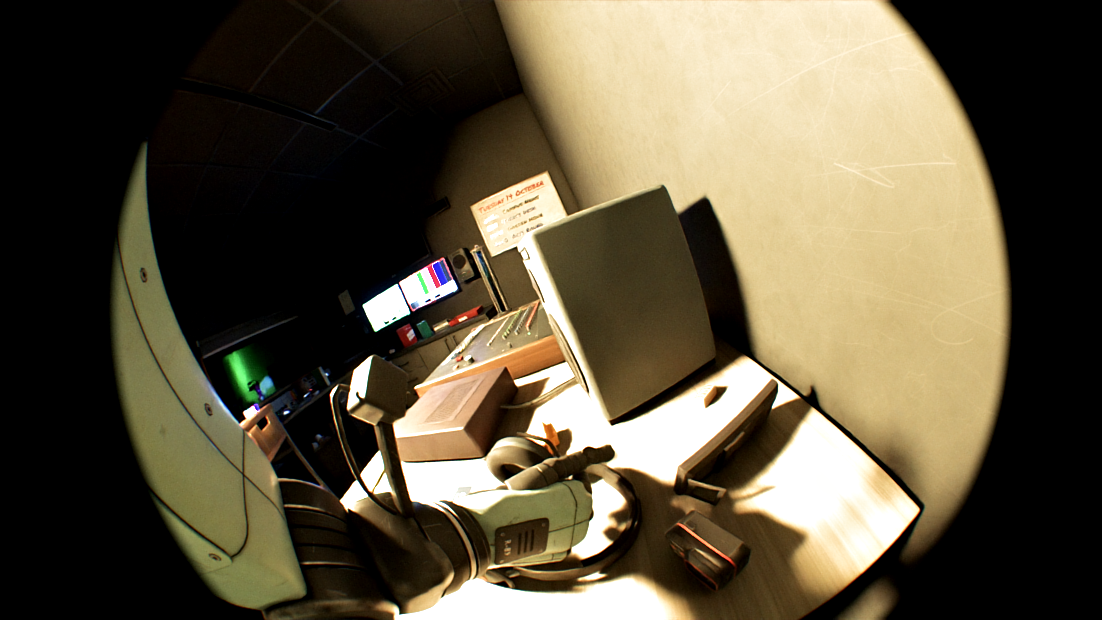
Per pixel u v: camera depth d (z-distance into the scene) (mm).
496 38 1272
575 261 333
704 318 384
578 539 163
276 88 591
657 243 352
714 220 365
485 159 2366
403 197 2452
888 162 68
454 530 112
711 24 139
